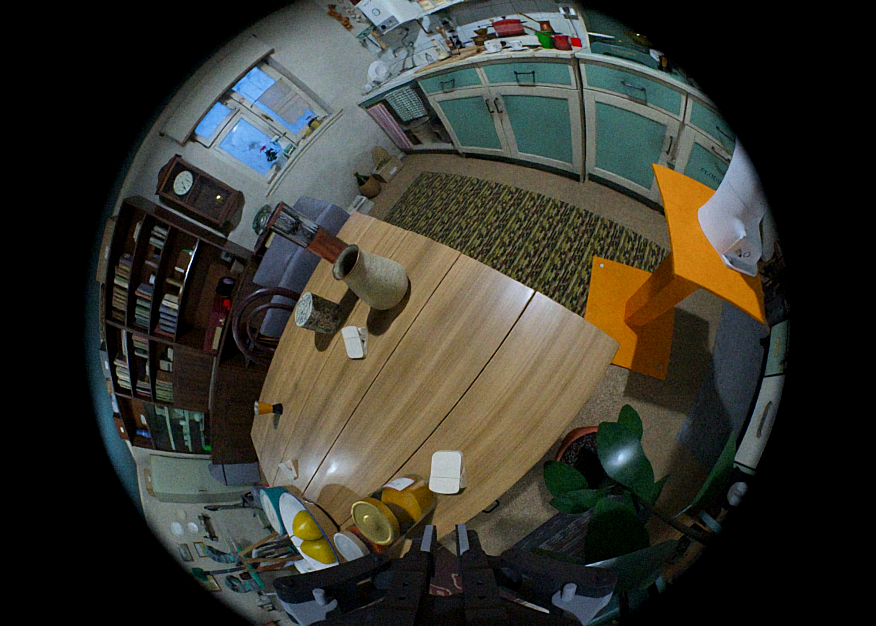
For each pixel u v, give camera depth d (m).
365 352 0.380
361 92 1.151
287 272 0.758
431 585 0.692
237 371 1.380
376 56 0.873
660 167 0.224
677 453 0.421
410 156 1.861
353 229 0.522
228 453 1.503
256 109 0.710
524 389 0.250
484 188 1.289
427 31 0.524
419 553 0.063
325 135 1.272
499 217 1.179
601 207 0.889
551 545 0.566
